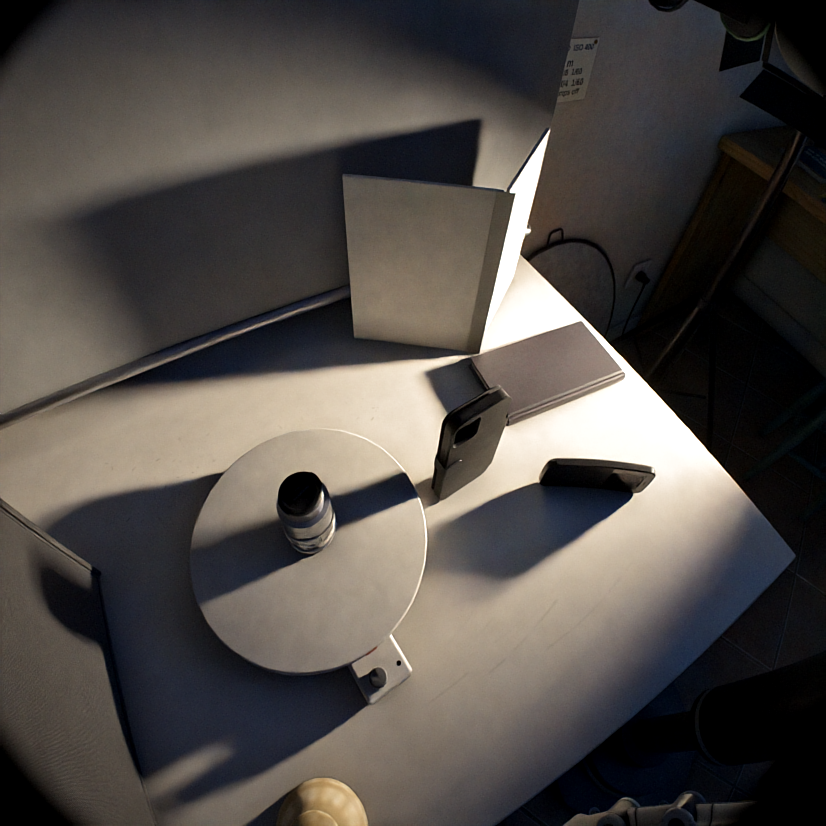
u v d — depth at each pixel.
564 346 0.660
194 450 0.563
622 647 0.446
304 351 0.663
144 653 0.428
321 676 0.426
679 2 0.489
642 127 0.944
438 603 0.469
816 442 1.442
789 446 1.197
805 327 1.638
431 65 0.493
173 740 0.386
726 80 0.958
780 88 0.613
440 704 0.416
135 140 0.402
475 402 0.438
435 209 0.506
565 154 0.896
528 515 0.528
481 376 0.625
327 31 0.418
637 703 0.415
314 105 0.465
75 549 0.484
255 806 0.361
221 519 0.472
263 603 0.426
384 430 0.589
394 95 0.499
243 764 0.379
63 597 0.375
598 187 1.019
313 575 0.443
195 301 0.560
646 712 0.850
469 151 0.604
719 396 1.542
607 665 0.436
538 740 0.398
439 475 0.493
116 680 0.405
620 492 0.547
